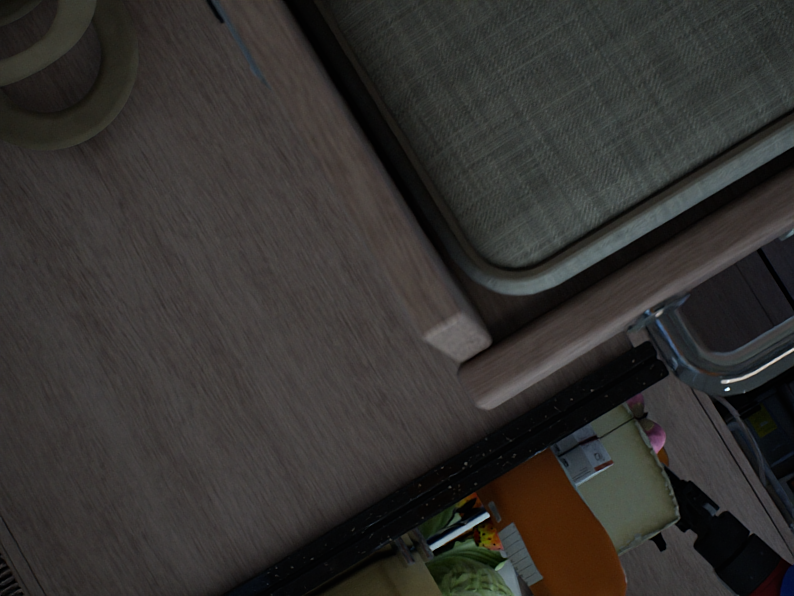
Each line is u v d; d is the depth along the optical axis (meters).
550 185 1.090
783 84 1.085
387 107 1.104
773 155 1.120
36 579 2.207
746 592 3.407
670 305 1.176
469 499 2.240
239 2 1.020
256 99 2.219
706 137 1.088
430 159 1.100
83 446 2.211
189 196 2.219
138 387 2.210
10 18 2.210
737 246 1.167
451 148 1.095
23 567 2.209
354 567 2.224
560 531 2.203
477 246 1.100
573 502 2.209
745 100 1.085
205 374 2.204
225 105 2.222
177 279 2.214
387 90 1.102
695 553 4.136
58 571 2.205
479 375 1.176
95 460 2.209
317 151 1.011
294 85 1.015
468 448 2.156
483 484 2.151
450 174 1.097
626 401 2.155
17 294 2.231
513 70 1.092
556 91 1.090
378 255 1.005
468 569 3.022
